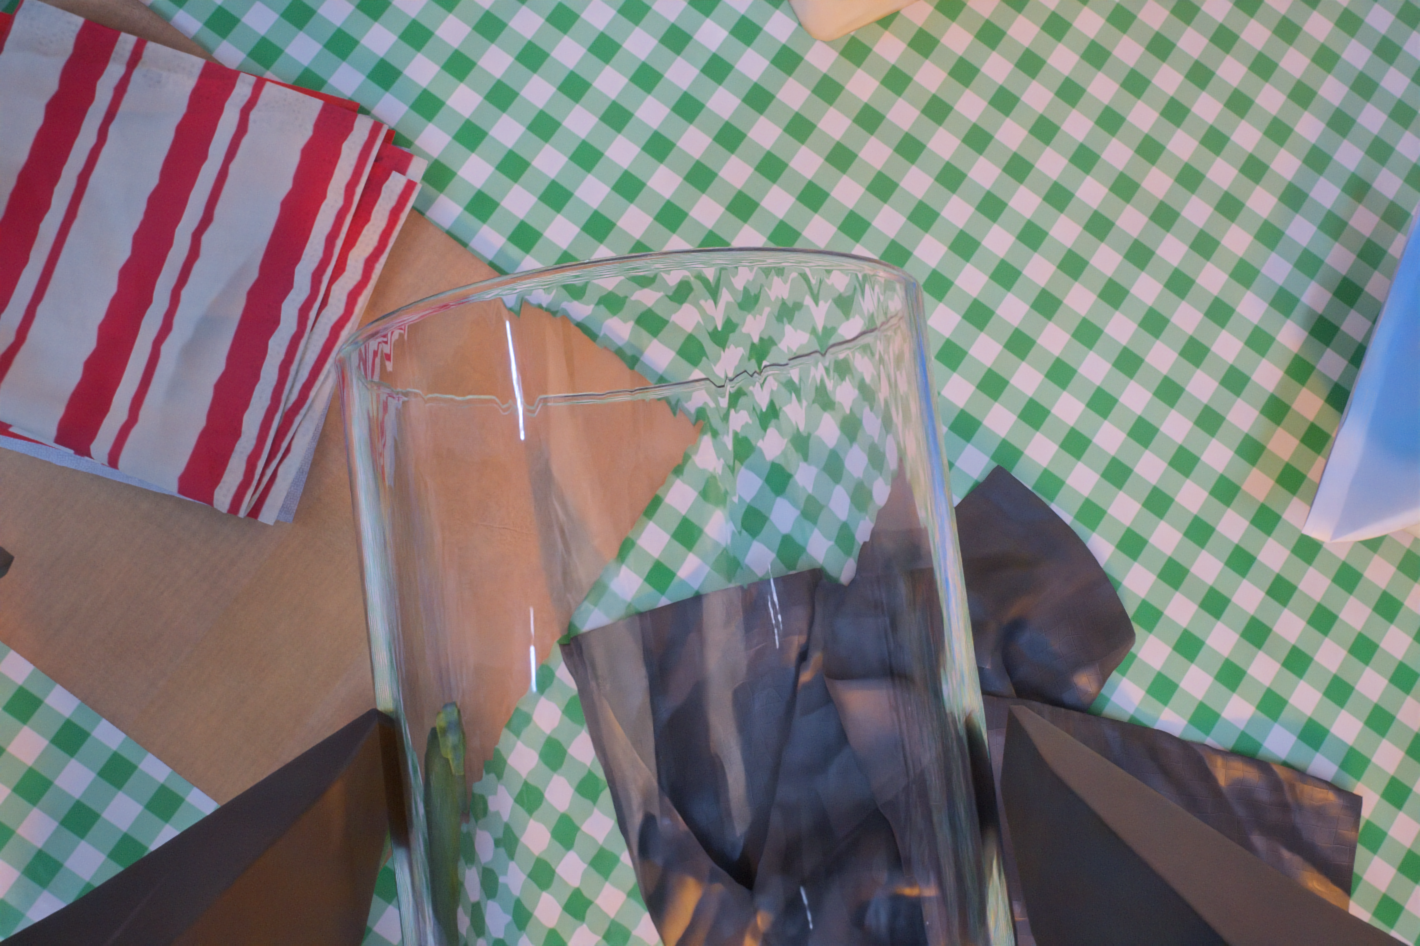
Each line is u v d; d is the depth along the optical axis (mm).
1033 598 442
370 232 437
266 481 421
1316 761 466
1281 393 482
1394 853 465
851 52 480
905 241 473
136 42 434
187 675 422
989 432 467
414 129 458
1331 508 446
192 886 88
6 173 422
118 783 420
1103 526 468
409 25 462
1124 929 96
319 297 430
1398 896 463
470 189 457
